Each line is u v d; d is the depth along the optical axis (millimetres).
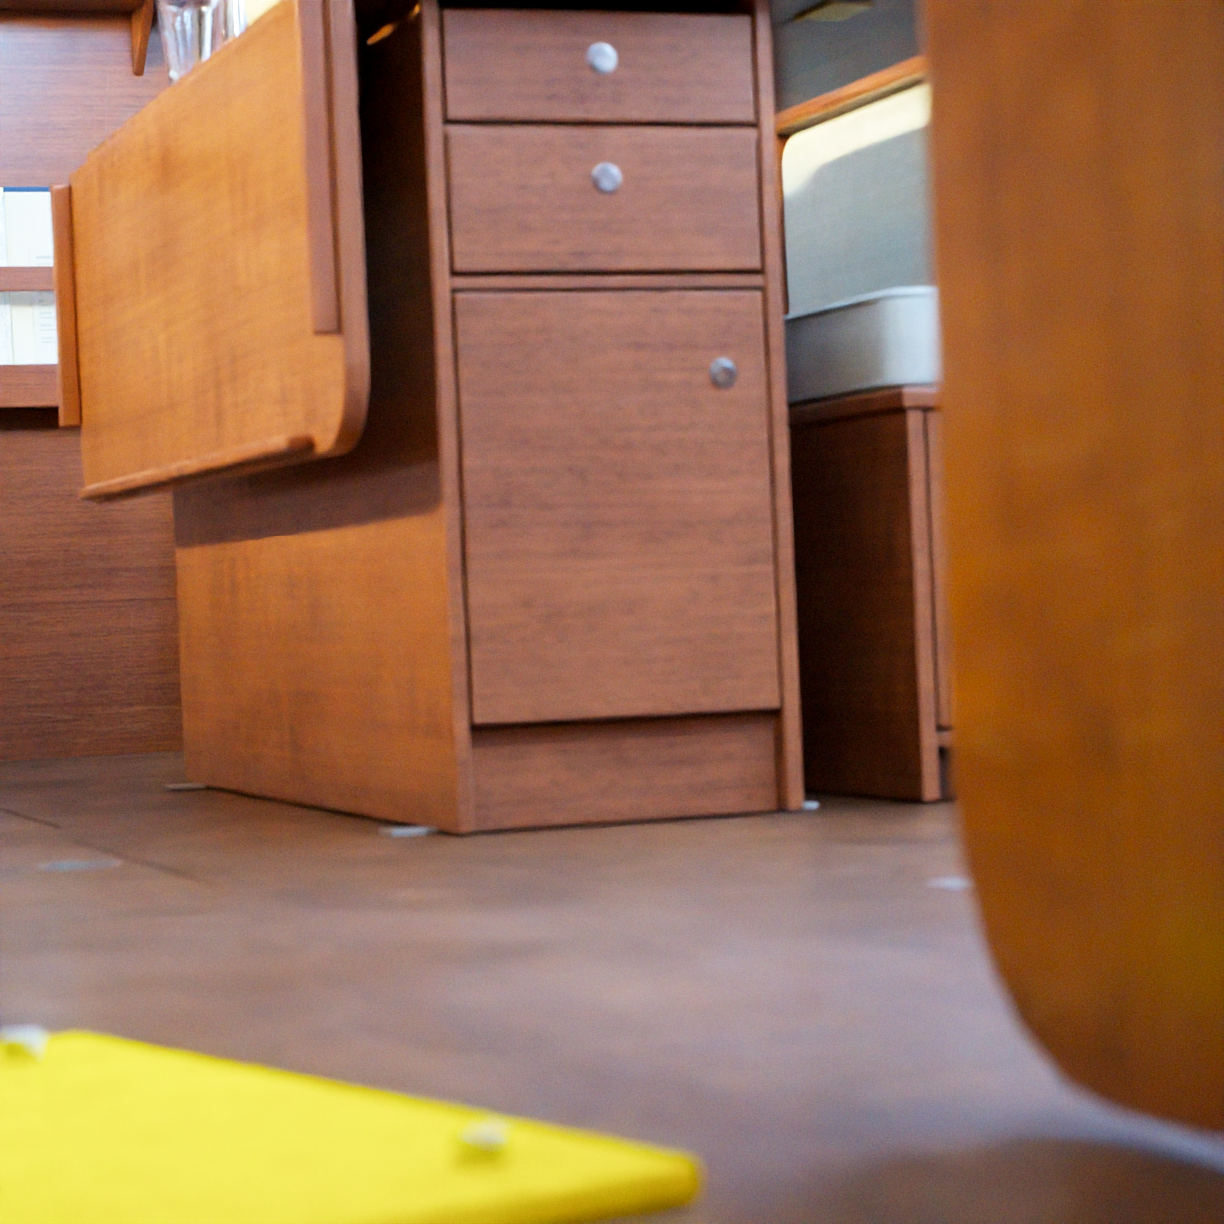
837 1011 1426
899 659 2767
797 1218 960
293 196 2634
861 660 2843
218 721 3405
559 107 2624
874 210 3639
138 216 3233
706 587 2666
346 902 2059
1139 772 1025
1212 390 972
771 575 2686
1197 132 973
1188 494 988
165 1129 1101
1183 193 983
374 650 2804
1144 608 1017
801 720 2977
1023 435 1091
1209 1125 993
